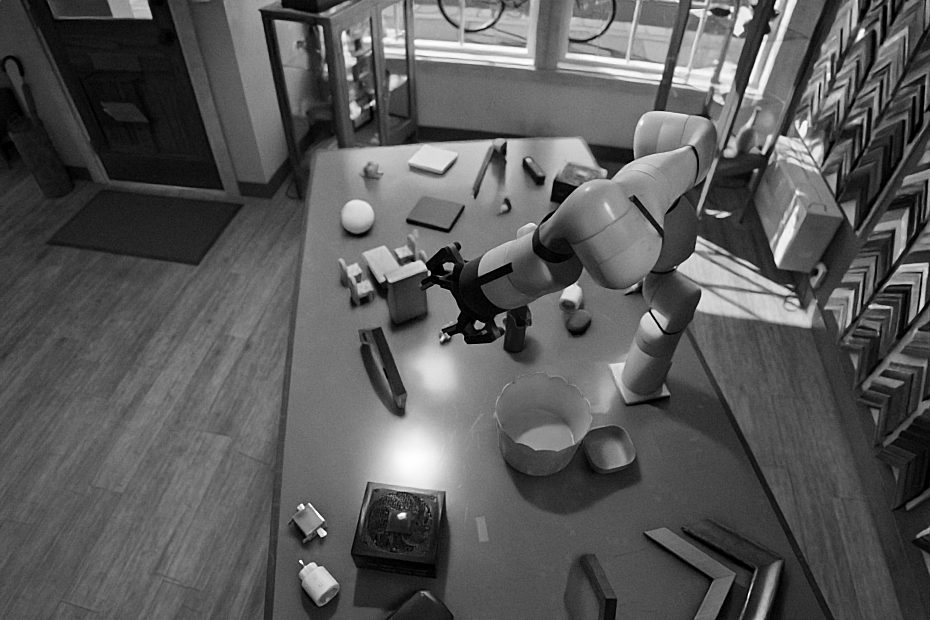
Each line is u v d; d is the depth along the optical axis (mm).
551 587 959
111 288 2673
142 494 1909
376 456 1145
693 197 3363
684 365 1335
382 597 940
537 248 543
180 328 2496
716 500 1081
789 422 2201
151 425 2120
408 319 1422
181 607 1640
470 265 662
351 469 1121
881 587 1712
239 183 3189
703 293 2749
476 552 1005
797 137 2980
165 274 2756
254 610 1650
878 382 1948
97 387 2238
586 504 1077
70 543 1760
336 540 1012
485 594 949
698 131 690
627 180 553
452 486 1101
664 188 566
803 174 2650
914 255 1839
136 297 2632
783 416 2223
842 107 2442
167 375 2301
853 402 2144
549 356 1349
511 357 1345
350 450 1153
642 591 953
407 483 1103
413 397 1255
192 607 1643
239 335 2479
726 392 2311
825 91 2613
